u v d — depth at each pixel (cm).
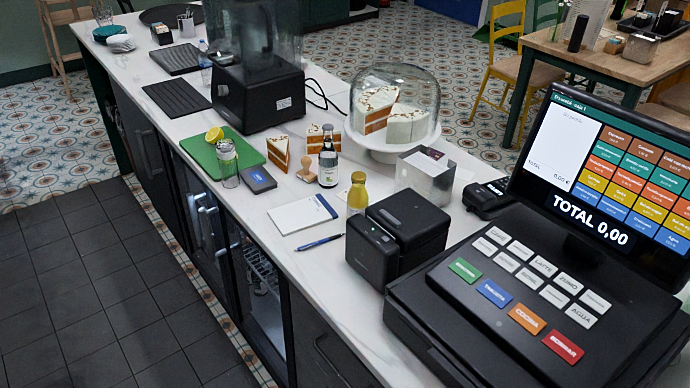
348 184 135.4
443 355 82.8
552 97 83.7
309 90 182.3
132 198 276.6
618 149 76.8
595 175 80.2
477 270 90.9
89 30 231.0
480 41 484.4
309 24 484.3
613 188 78.3
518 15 472.4
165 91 178.5
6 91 382.6
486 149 323.5
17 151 313.9
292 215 123.2
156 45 216.6
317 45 469.5
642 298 83.1
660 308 81.5
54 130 335.6
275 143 138.3
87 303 216.3
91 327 206.1
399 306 90.4
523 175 90.4
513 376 77.9
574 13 266.1
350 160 145.0
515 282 88.2
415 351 90.2
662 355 81.4
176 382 186.5
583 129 80.5
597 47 269.2
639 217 76.0
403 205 106.0
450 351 90.3
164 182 203.6
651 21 301.6
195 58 200.4
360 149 150.0
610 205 79.1
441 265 93.3
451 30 509.0
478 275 90.1
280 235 118.4
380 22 526.2
